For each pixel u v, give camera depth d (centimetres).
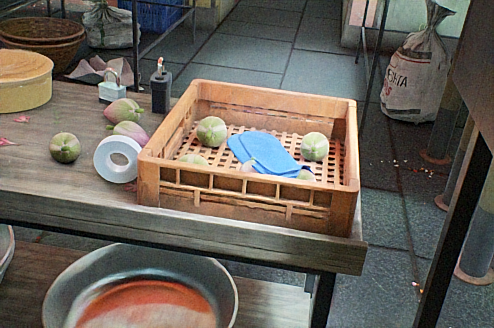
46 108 104.7
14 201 74.4
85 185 81.9
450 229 63.5
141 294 123.5
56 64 308.2
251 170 79.6
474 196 61.0
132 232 73.8
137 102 111.1
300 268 74.8
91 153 90.7
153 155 75.7
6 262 117.0
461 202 61.6
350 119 89.6
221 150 93.0
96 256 122.6
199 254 76.4
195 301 122.9
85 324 114.5
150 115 106.1
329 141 99.8
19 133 94.8
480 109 48.3
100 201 73.1
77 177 83.7
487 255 176.6
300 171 79.4
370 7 398.1
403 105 284.1
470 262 179.6
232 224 70.9
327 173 89.1
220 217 74.3
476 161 59.1
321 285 75.6
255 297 126.0
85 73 303.3
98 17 348.4
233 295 114.3
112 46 355.9
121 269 126.5
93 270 122.3
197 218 71.4
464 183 60.5
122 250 126.1
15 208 75.0
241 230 70.9
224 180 72.0
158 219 72.1
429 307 69.2
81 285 119.8
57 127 98.1
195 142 94.9
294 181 70.1
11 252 120.0
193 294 124.6
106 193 80.4
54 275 127.1
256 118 101.4
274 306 123.9
